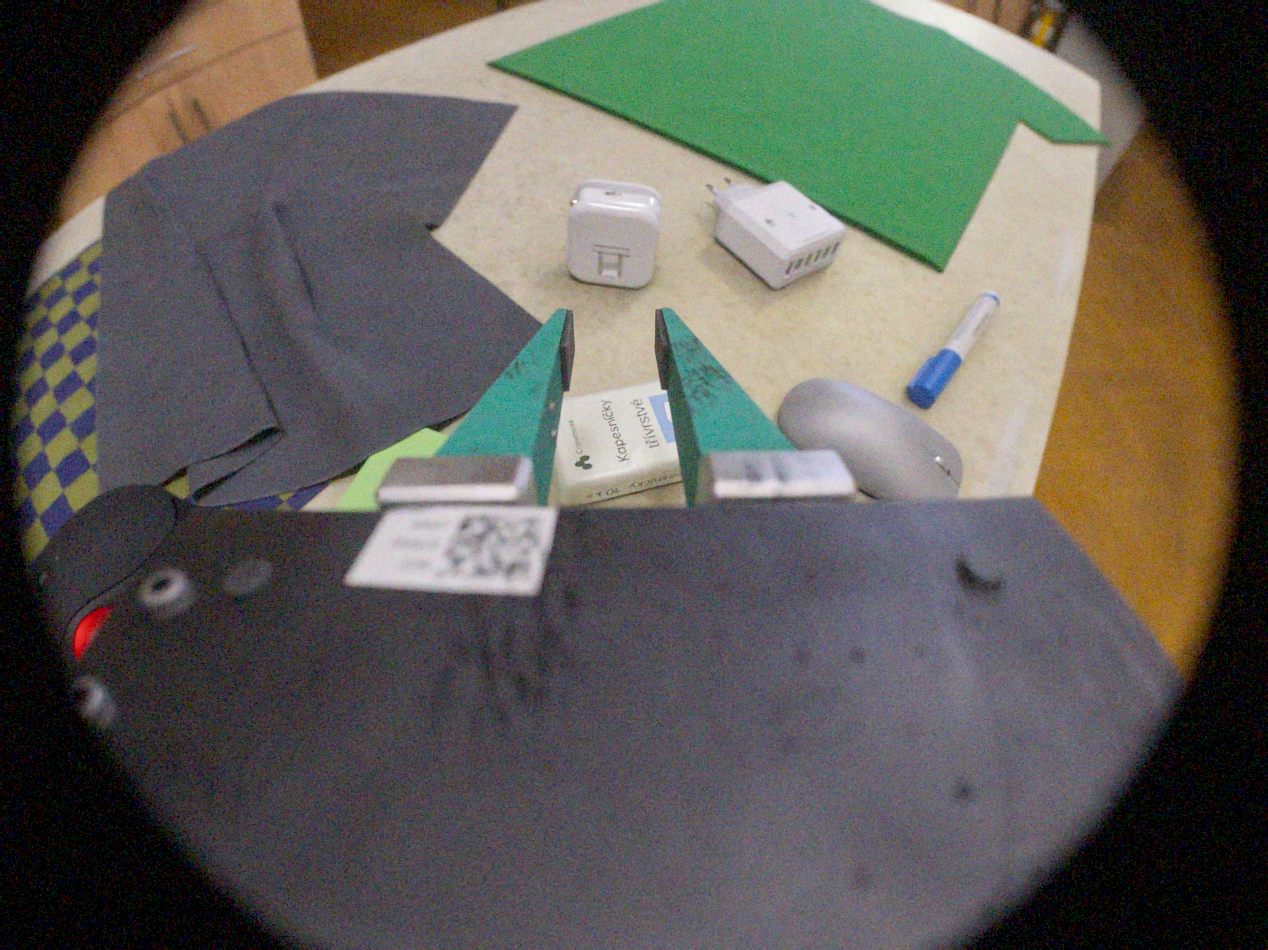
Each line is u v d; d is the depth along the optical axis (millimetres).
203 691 53
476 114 473
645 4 682
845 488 89
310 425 280
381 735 50
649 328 341
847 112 533
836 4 762
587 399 277
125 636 58
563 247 378
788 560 71
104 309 315
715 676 56
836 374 333
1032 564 69
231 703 52
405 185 403
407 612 63
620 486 261
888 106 555
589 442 263
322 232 354
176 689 53
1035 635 59
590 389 311
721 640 60
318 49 2146
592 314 344
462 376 307
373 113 466
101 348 297
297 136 439
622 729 52
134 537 203
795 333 350
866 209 430
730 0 713
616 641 60
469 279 351
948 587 66
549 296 350
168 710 50
